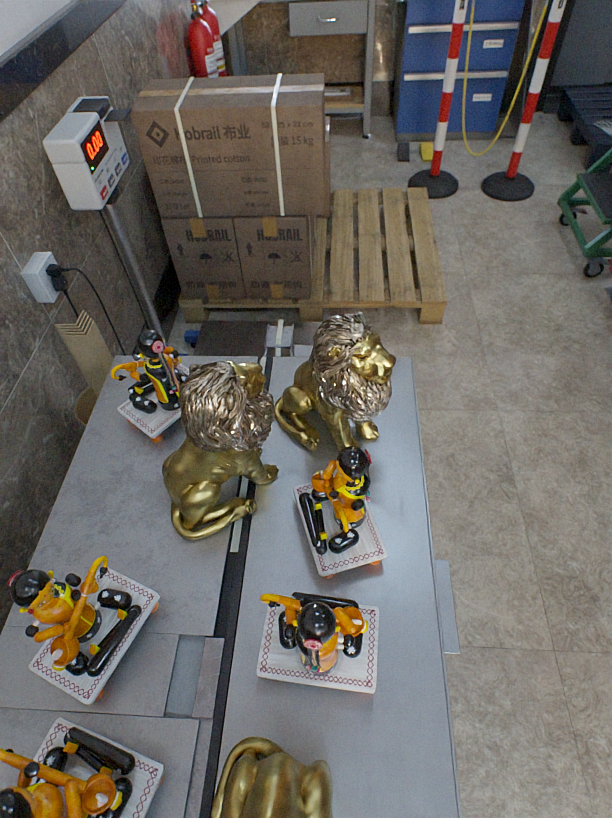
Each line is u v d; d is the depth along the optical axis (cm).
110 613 62.9
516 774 113.1
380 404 68.5
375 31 301.2
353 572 67.8
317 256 220.1
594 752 114.9
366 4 264.0
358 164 297.3
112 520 74.4
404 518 72.4
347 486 61.3
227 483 77.4
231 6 242.5
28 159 115.4
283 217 175.4
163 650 62.7
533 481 159.4
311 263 206.5
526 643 129.9
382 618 63.9
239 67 291.1
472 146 304.8
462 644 130.5
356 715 57.4
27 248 115.5
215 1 241.4
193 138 156.6
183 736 56.9
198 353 190.1
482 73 276.8
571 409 176.6
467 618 134.5
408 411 84.6
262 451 80.9
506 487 158.5
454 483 160.3
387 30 300.5
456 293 219.0
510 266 229.2
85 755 52.4
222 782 53.0
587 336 198.8
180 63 220.1
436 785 53.0
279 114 150.0
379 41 305.0
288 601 52.6
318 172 163.2
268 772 46.5
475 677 125.6
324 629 46.2
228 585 69.1
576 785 111.4
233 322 200.5
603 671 125.1
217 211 175.8
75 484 78.6
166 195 172.0
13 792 39.9
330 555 66.3
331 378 67.1
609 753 114.7
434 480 161.3
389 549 69.6
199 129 154.4
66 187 120.5
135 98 173.5
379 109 334.3
